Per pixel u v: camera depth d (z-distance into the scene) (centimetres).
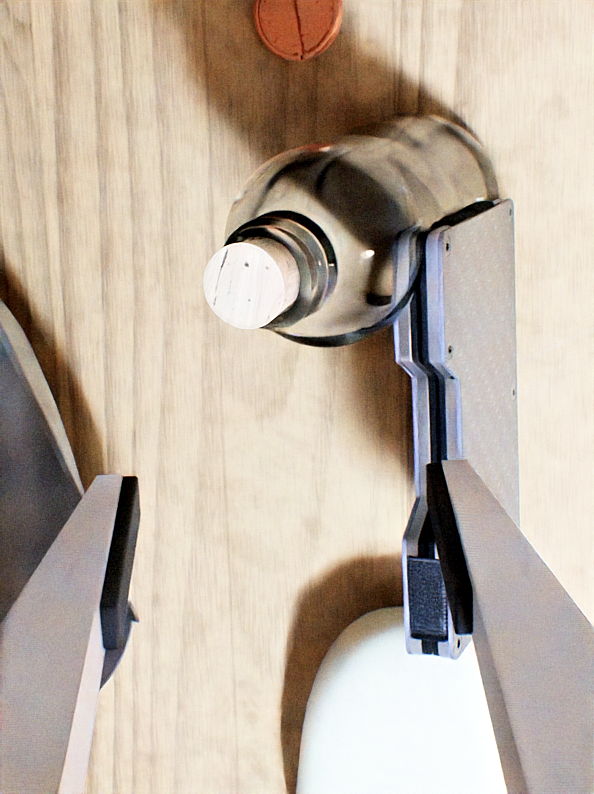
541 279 35.5
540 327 35.8
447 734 35.6
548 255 35.3
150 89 38.4
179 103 38.2
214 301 27.5
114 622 17.6
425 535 31.3
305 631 40.1
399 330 30.5
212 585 40.9
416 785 36.2
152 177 38.9
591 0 33.8
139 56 38.3
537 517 36.8
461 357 31.2
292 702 40.7
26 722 15.2
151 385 40.3
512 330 34.9
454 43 35.1
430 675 35.7
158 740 42.7
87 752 16.1
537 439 36.4
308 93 36.8
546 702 15.1
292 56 36.2
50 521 39.9
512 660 15.8
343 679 36.6
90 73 39.0
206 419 39.8
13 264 41.1
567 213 35.0
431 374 31.3
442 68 35.4
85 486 41.8
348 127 36.6
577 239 35.0
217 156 38.1
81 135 39.5
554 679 15.5
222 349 39.2
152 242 39.3
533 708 15.0
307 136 37.0
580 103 34.3
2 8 39.6
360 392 38.0
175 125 38.4
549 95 34.5
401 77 35.8
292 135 37.2
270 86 37.1
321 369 38.2
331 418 38.4
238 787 41.9
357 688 36.4
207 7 37.3
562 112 34.5
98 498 19.8
